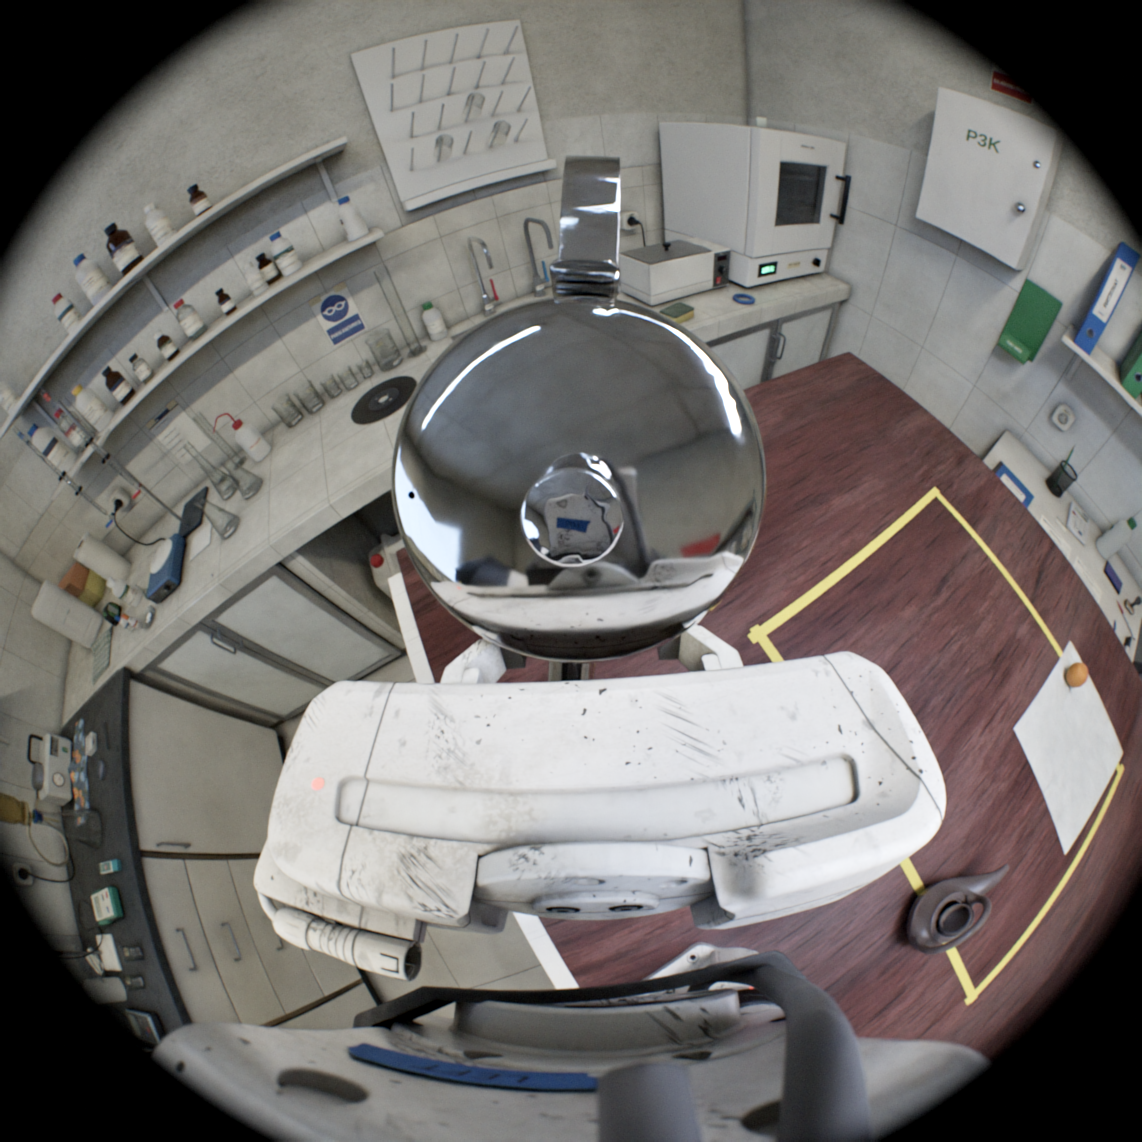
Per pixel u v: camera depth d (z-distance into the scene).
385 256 0.951
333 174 0.675
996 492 0.619
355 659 1.393
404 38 0.421
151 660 0.795
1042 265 0.454
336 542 1.266
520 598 0.132
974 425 0.999
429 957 0.968
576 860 0.065
